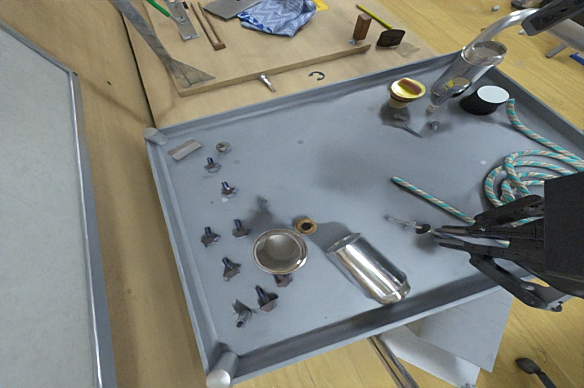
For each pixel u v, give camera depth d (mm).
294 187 297
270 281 251
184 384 208
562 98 1287
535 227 166
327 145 322
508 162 281
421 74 370
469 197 279
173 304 247
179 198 299
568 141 300
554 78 1352
